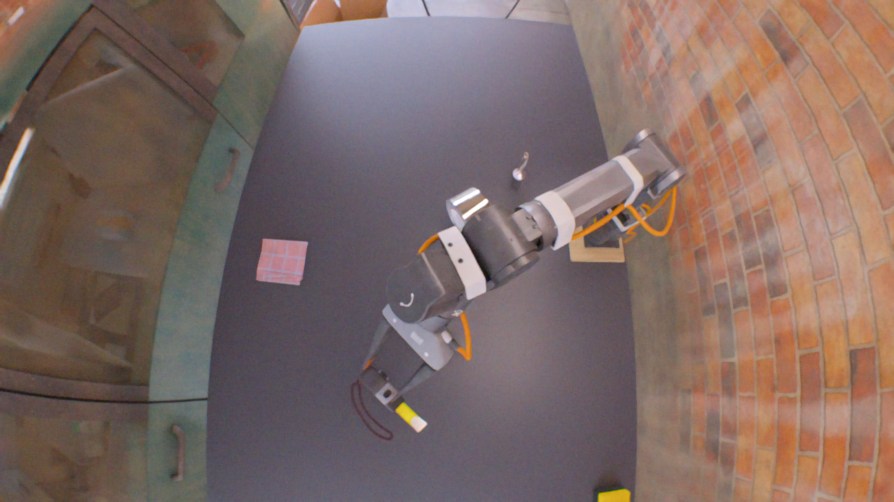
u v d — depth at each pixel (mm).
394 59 1013
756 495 558
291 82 990
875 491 231
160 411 641
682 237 1107
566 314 756
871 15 250
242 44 922
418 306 318
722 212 884
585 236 799
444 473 647
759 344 691
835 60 392
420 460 655
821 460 401
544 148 898
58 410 368
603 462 647
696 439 880
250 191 858
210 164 858
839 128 427
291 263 788
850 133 398
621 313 756
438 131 913
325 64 1013
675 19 1011
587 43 2007
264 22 1018
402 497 628
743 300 775
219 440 650
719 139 877
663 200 545
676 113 1110
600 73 1836
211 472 621
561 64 1013
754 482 582
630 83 1470
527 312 758
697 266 1011
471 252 371
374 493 629
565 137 912
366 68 1001
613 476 635
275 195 853
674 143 1143
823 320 489
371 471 645
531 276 785
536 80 984
